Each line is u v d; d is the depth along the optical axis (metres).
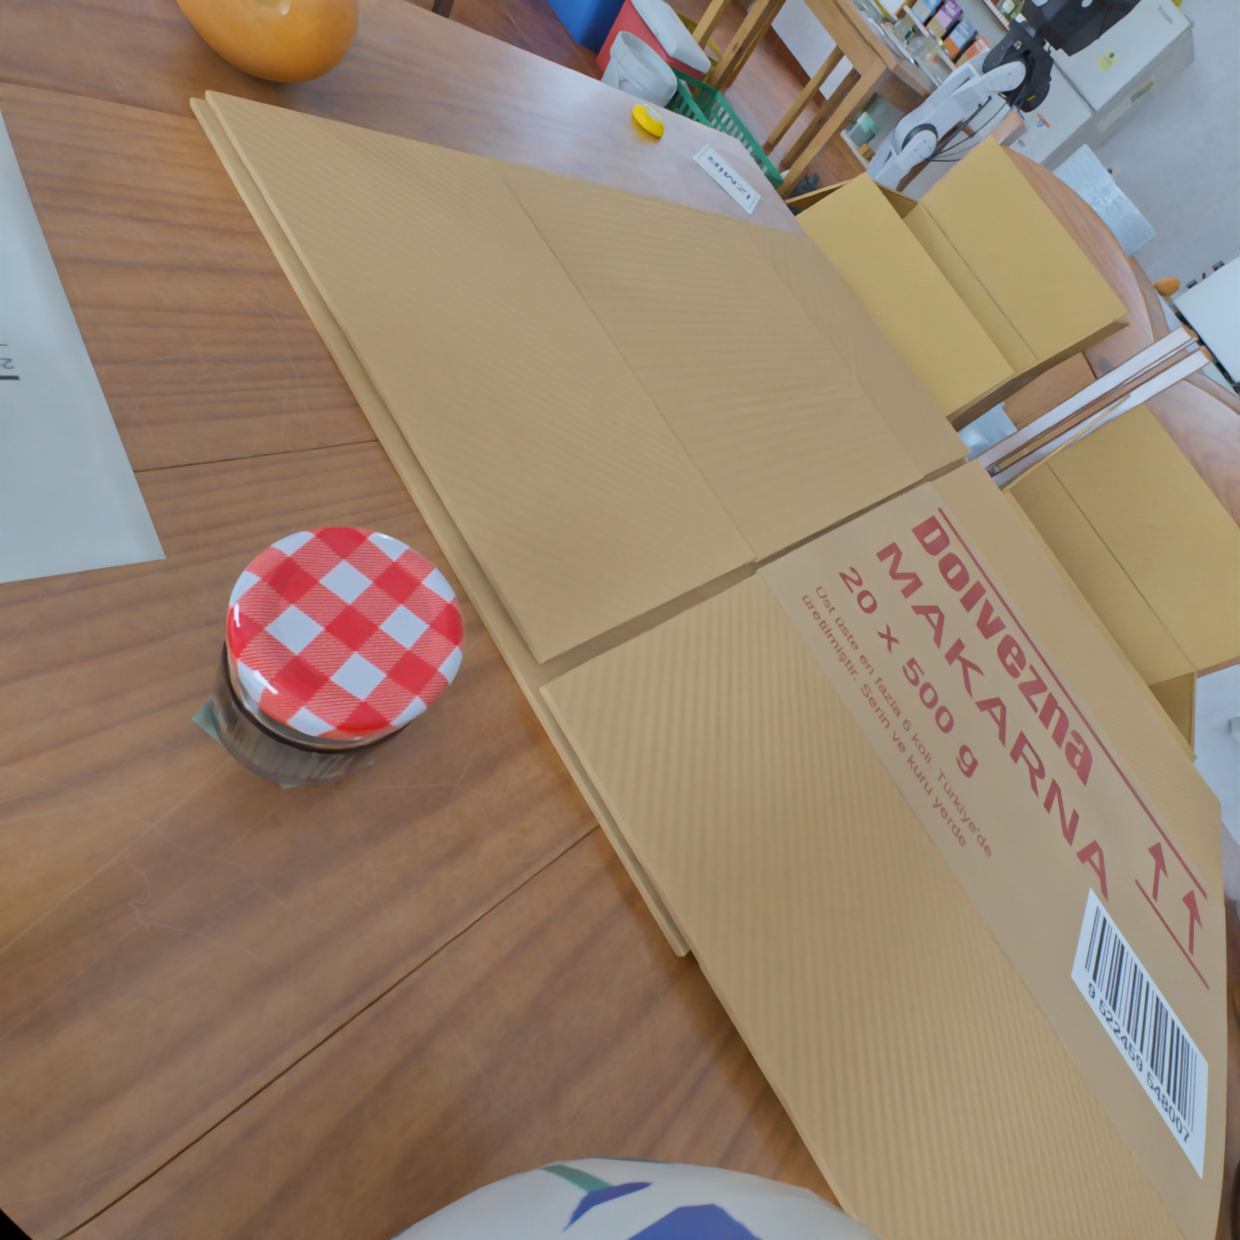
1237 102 3.571
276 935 0.141
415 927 0.157
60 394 0.166
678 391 0.326
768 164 2.562
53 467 0.157
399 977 0.150
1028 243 0.822
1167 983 0.334
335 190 0.250
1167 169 3.839
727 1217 0.072
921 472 0.468
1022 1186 0.214
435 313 0.249
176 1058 0.123
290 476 0.193
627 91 2.229
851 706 0.284
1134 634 0.893
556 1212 0.076
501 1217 0.080
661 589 0.248
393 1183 0.133
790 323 0.460
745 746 0.235
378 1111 0.137
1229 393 1.236
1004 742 0.352
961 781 0.308
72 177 0.197
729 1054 0.189
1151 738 0.494
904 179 3.203
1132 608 0.886
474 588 0.209
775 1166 0.181
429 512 0.212
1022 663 0.415
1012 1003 0.255
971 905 0.269
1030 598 0.479
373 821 0.163
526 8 2.452
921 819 0.276
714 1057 0.186
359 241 0.244
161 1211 0.112
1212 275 2.145
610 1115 0.163
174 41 0.249
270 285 0.222
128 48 0.233
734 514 0.301
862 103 2.441
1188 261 3.896
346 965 0.146
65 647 0.143
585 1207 0.075
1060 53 3.473
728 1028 0.193
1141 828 0.405
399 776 0.172
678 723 0.221
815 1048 0.193
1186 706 0.786
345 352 0.223
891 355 0.562
